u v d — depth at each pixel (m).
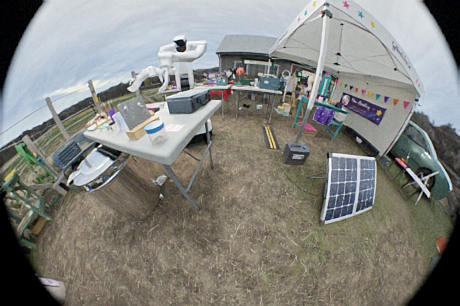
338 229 0.458
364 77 1.233
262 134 1.745
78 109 40.457
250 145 1.471
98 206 0.444
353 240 0.315
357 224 0.408
